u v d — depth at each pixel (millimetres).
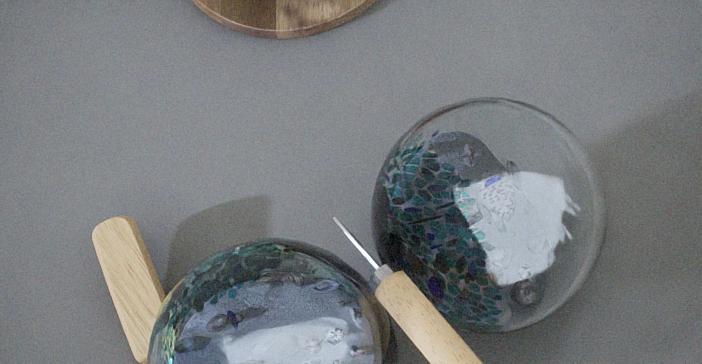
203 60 702
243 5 711
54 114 690
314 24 697
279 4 709
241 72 695
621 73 672
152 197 652
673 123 650
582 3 703
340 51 697
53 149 676
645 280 598
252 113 678
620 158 640
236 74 694
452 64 685
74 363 599
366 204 638
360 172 649
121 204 651
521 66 680
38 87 703
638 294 594
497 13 704
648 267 602
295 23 699
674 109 655
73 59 712
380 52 694
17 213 654
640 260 605
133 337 581
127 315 586
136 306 587
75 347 604
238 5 711
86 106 691
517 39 692
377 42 699
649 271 601
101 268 629
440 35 698
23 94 701
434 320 479
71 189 659
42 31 728
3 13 740
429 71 684
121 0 736
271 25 700
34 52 718
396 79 682
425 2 713
